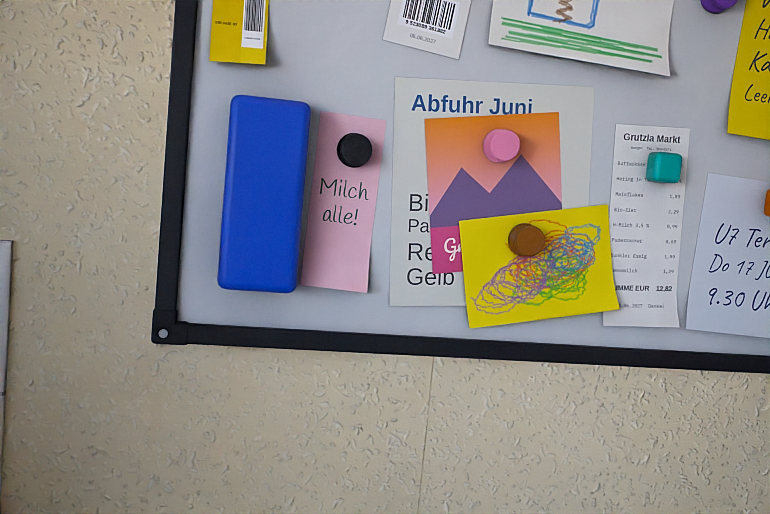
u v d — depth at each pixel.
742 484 0.611
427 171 0.526
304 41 0.502
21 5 0.476
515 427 0.569
